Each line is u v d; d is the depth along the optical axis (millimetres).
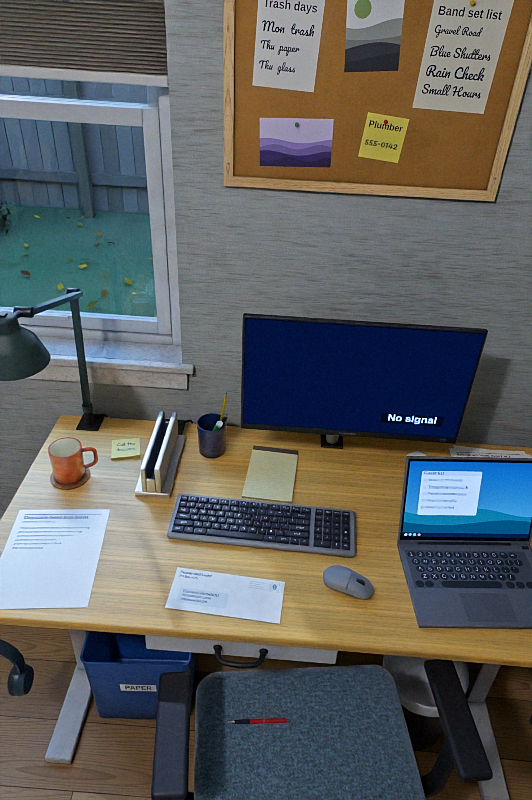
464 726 1169
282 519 1452
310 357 1396
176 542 1411
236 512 1470
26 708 1827
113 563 1356
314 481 1598
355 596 1291
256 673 1449
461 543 1425
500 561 1390
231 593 1301
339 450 1705
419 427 1493
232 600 1287
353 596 1297
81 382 1672
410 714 1651
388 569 1373
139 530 1437
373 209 1430
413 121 1307
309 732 1329
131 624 1234
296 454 1674
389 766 1287
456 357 1372
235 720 1335
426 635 1241
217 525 1431
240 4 1205
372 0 1188
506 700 1907
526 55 1221
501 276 1506
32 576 1318
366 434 1517
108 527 1441
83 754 1728
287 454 1672
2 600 1267
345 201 1423
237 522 1440
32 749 1735
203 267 1541
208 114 1333
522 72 1238
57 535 1413
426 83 1263
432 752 1771
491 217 1424
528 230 1436
